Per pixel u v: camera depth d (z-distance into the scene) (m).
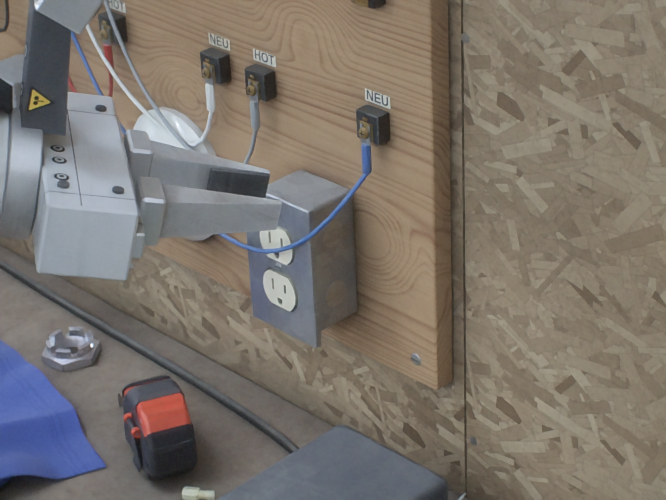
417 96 1.133
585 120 1.060
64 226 0.787
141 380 1.331
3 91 0.816
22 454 1.347
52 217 0.783
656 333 1.084
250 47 1.244
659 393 1.103
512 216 1.140
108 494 1.312
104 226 0.791
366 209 1.217
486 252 1.172
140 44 1.344
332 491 1.180
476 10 1.092
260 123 1.270
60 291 1.592
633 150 1.040
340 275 1.238
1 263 1.631
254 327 1.415
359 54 1.160
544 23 1.054
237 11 1.239
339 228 1.220
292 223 1.198
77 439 1.375
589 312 1.121
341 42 1.169
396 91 1.147
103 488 1.319
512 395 1.209
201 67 1.276
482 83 1.113
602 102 1.044
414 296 1.215
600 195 1.075
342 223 1.221
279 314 1.252
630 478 1.153
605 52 1.027
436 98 1.128
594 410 1.154
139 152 0.868
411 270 1.207
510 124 1.109
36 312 1.560
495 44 1.091
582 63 1.044
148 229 0.827
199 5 1.269
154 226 0.827
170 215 0.833
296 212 1.190
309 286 1.212
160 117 1.332
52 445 1.367
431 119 1.133
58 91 0.813
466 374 1.238
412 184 1.171
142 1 1.320
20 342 1.515
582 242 1.102
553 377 1.171
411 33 1.115
